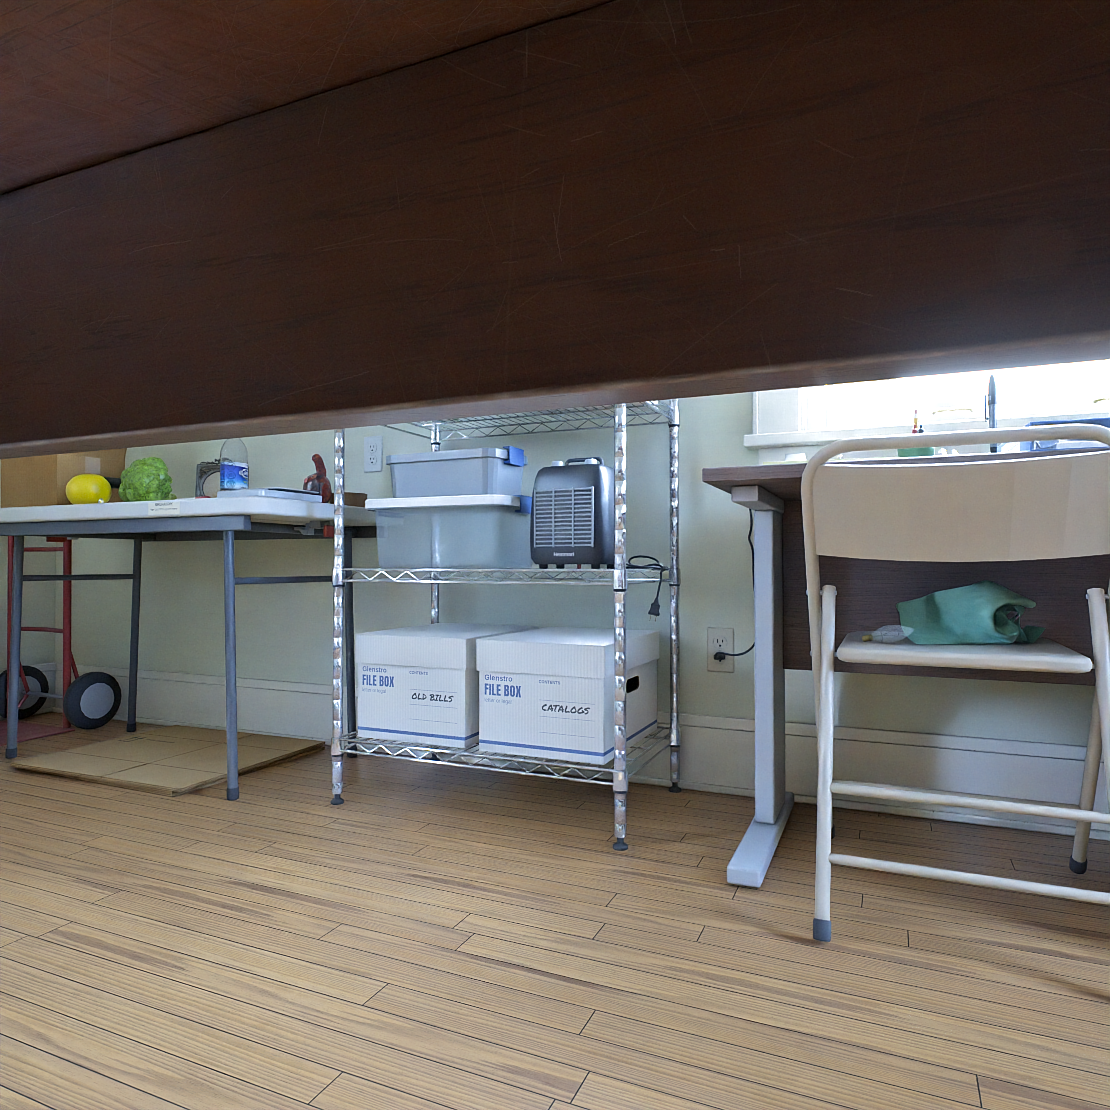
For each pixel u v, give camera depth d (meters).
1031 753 1.658
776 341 0.184
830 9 0.180
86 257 0.287
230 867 1.445
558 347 0.207
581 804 1.826
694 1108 0.805
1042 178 0.162
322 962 1.100
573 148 0.206
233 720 1.861
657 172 0.197
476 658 1.707
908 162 0.173
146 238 0.274
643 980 1.053
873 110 0.176
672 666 1.932
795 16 0.183
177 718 2.703
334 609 1.836
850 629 1.641
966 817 1.690
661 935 1.181
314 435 2.498
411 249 0.227
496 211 0.216
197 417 0.262
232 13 0.209
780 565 1.673
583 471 1.664
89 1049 0.902
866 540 1.237
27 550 2.730
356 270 0.235
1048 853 1.517
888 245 0.174
